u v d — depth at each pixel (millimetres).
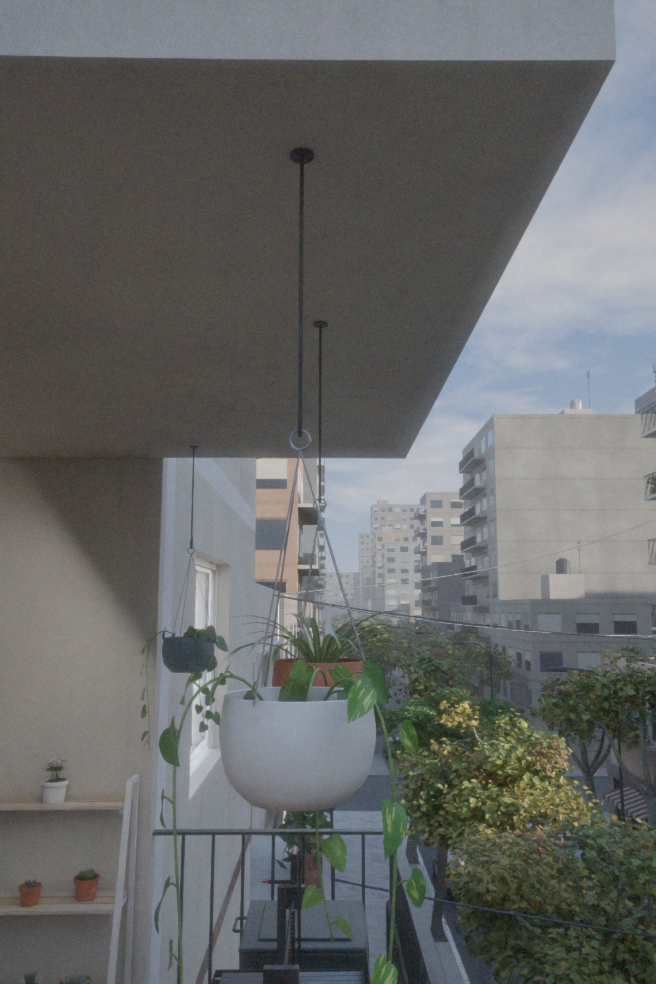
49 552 3085
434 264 1377
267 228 1248
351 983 2167
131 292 1501
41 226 1246
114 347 1816
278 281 1448
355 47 871
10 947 2886
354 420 2513
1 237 1284
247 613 6526
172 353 1857
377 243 1298
